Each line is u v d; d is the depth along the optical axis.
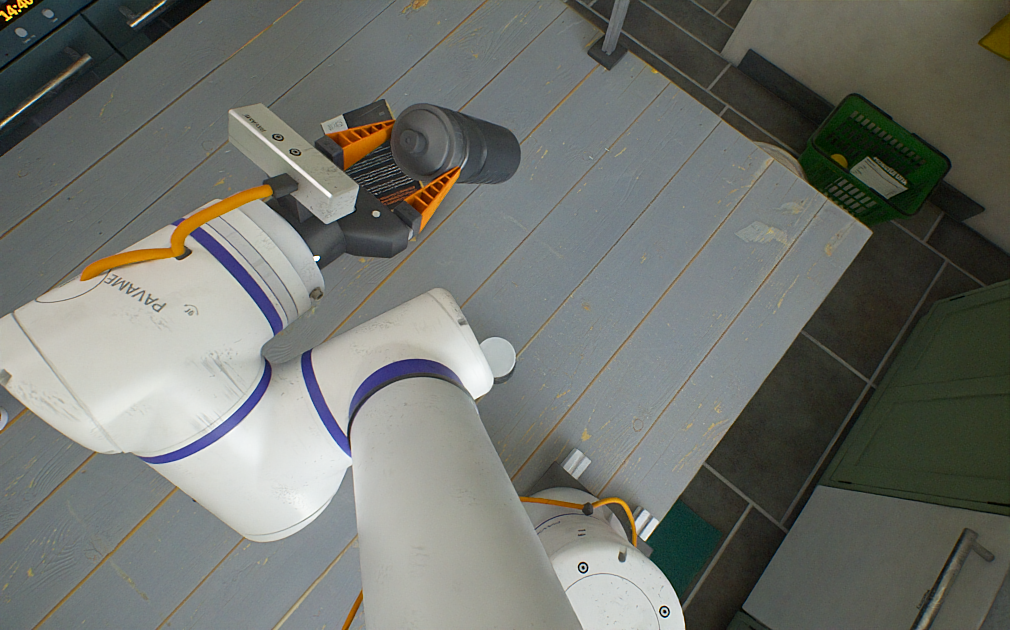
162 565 0.727
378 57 0.956
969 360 1.349
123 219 0.854
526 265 0.866
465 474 0.234
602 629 0.445
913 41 1.520
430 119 0.424
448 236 0.872
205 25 0.957
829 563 1.239
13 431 0.763
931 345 1.535
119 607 0.711
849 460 1.472
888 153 1.833
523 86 0.955
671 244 0.887
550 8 1.003
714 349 0.843
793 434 1.638
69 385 0.253
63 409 0.252
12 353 0.247
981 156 1.642
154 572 0.724
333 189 0.299
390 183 0.750
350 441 0.320
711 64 1.985
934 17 1.439
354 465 0.281
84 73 1.077
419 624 0.172
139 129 0.897
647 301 0.859
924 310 1.767
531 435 0.795
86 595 0.713
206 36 0.951
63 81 1.004
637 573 0.457
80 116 0.898
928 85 1.585
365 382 0.327
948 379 1.355
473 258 0.864
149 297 0.278
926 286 1.789
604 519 0.664
